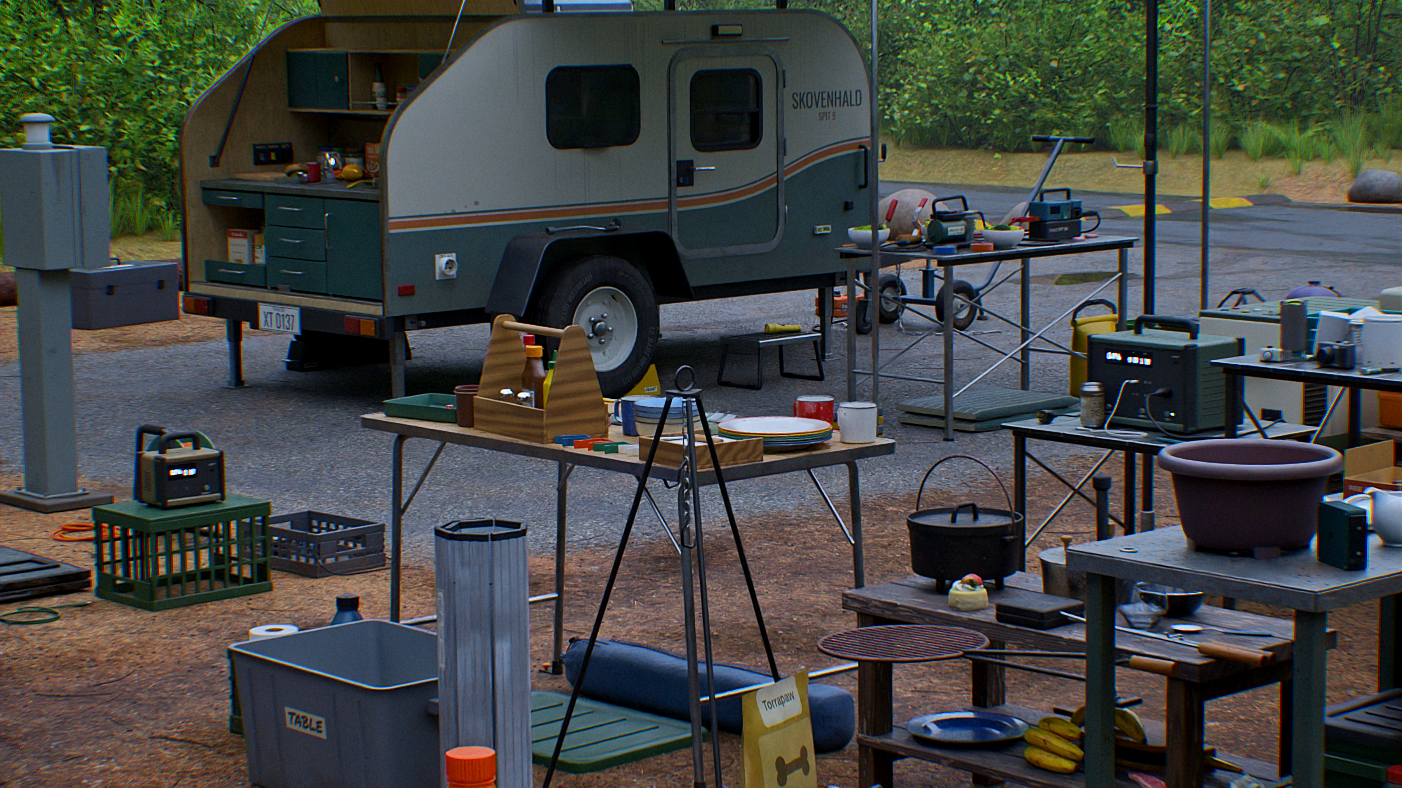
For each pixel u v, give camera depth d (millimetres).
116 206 17639
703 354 13767
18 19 20475
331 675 5991
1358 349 7521
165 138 18207
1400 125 26154
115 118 17840
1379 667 5403
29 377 9784
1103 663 4823
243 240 12707
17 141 17420
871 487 9995
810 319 15198
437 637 5777
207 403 12291
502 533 5686
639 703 6880
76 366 13600
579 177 12242
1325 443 8712
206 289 12634
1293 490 4675
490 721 5721
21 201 9686
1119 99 26624
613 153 12353
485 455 10799
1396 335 7361
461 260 11870
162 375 13233
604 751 6463
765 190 12955
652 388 12362
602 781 6278
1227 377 7633
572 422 6440
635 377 12259
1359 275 17172
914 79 28735
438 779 6008
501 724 5730
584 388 6449
